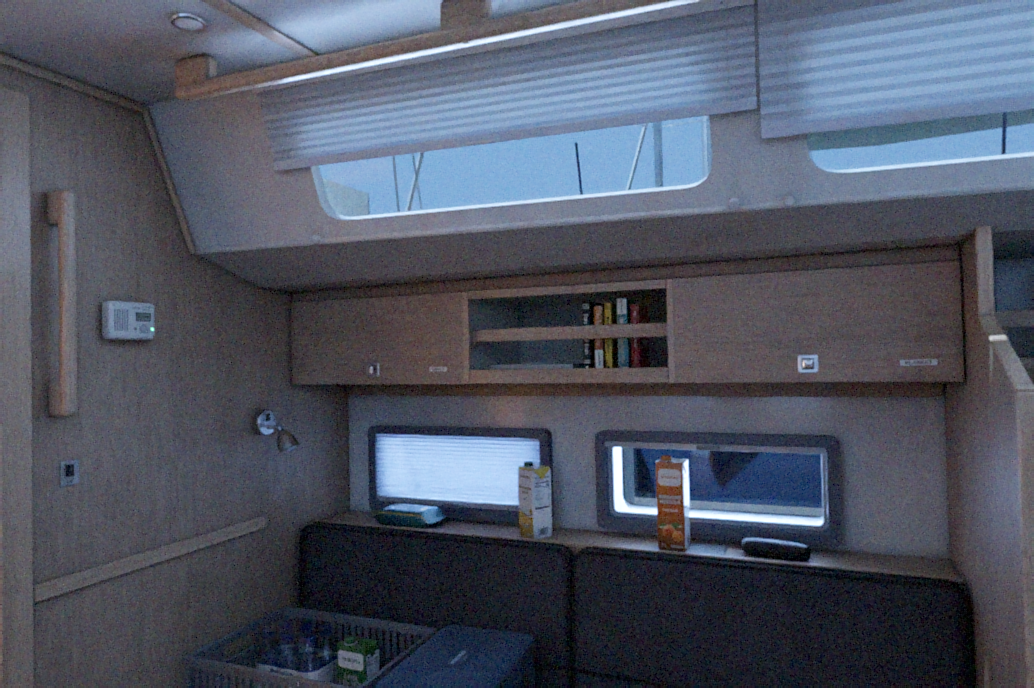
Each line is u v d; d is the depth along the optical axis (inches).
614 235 57.35
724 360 62.92
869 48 44.62
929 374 56.59
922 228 51.45
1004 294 67.80
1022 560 41.41
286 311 82.06
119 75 58.22
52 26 49.53
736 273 63.06
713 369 63.29
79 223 59.13
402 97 55.73
